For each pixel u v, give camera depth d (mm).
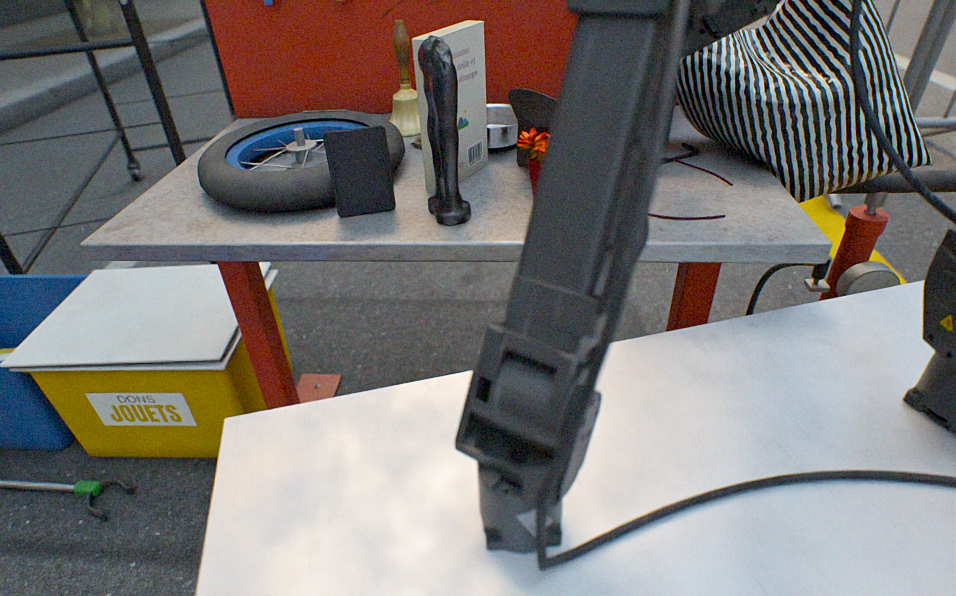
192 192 763
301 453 475
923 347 530
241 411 1111
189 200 742
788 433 458
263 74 975
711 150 768
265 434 494
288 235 643
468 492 433
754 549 381
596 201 317
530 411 339
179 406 1091
